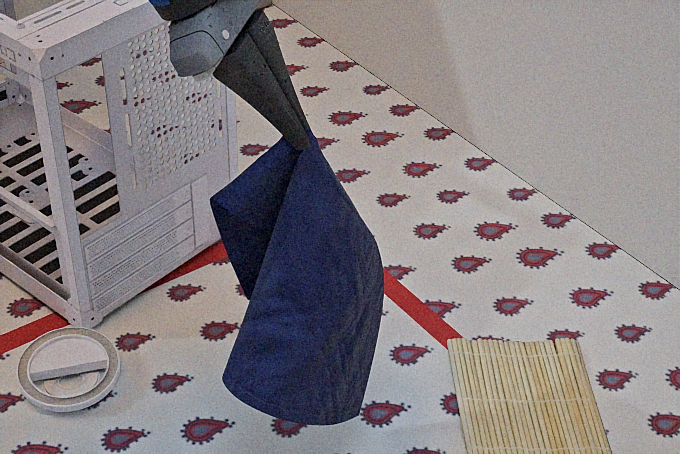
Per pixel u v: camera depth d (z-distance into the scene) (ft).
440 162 3.968
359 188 3.837
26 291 3.392
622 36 3.278
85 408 3.035
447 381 3.145
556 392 3.087
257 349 2.468
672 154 3.288
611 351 3.254
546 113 3.672
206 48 2.047
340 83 4.364
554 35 3.508
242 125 4.120
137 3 2.850
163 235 3.330
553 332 3.309
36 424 2.987
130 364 3.166
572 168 3.667
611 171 3.523
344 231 2.414
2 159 3.866
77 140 3.966
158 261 3.362
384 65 4.332
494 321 3.340
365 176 3.892
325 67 4.455
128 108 2.977
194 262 3.513
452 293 3.432
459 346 3.195
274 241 2.435
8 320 3.292
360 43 4.412
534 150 3.789
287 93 2.263
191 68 2.074
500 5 3.662
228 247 2.498
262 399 2.468
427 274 3.498
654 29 3.170
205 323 3.303
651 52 3.211
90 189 3.751
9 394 3.067
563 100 3.583
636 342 3.285
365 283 2.544
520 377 3.130
